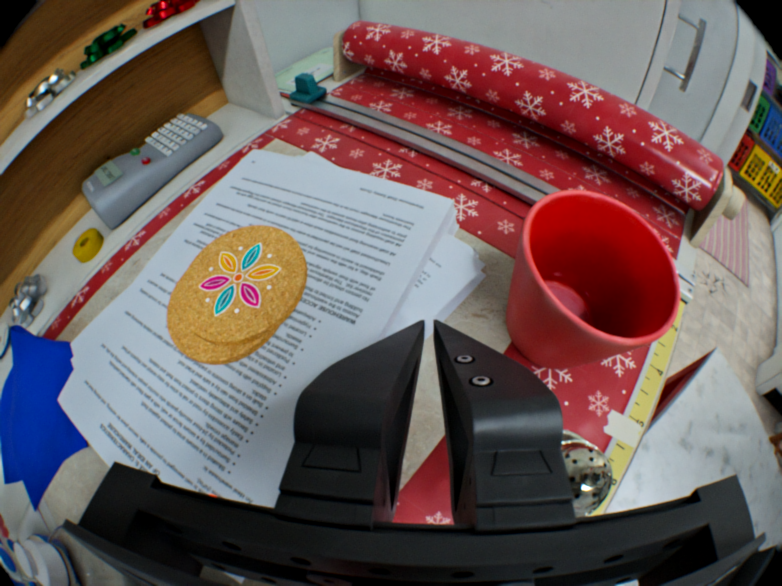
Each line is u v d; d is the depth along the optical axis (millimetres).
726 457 288
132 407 201
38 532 184
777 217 1336
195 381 209
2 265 299
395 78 472
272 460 184
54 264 351
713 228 1411
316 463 68
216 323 212
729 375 338
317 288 237
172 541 66
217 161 411
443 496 214
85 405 202
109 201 333
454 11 455
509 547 51
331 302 231
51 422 237
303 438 73
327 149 394
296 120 434
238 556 71
